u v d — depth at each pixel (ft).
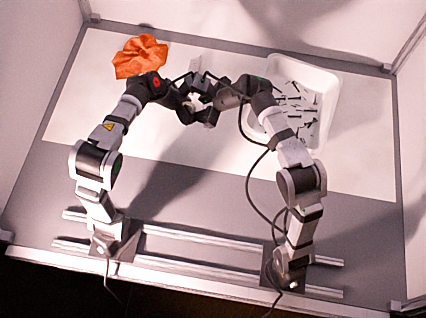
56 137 4.454
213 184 4.333
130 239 3.913
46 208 4.097
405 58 4.888
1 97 3.672
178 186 4.297
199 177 4.358
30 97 4.196
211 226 4.127
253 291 3.880
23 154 4.259
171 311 6.052
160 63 4.891
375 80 5.101
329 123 4.460
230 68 5.034
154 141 4.512
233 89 3.092
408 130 4.547
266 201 4.287
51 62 4.528
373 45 4.919
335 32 4.839
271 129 3.005
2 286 6.052
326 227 4.203
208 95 3.489
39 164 4.304
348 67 5.170
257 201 4.280
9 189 4.098
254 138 4.613
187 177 4.349
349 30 4.780
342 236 4.171
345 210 4.300
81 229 4.026
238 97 3.314
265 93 3.121
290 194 2.818
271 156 4.525
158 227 4.017
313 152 4.283
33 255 3.894
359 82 5.070
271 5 4.647
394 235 4.213
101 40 5.097
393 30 4.678
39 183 4.210
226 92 3.388
